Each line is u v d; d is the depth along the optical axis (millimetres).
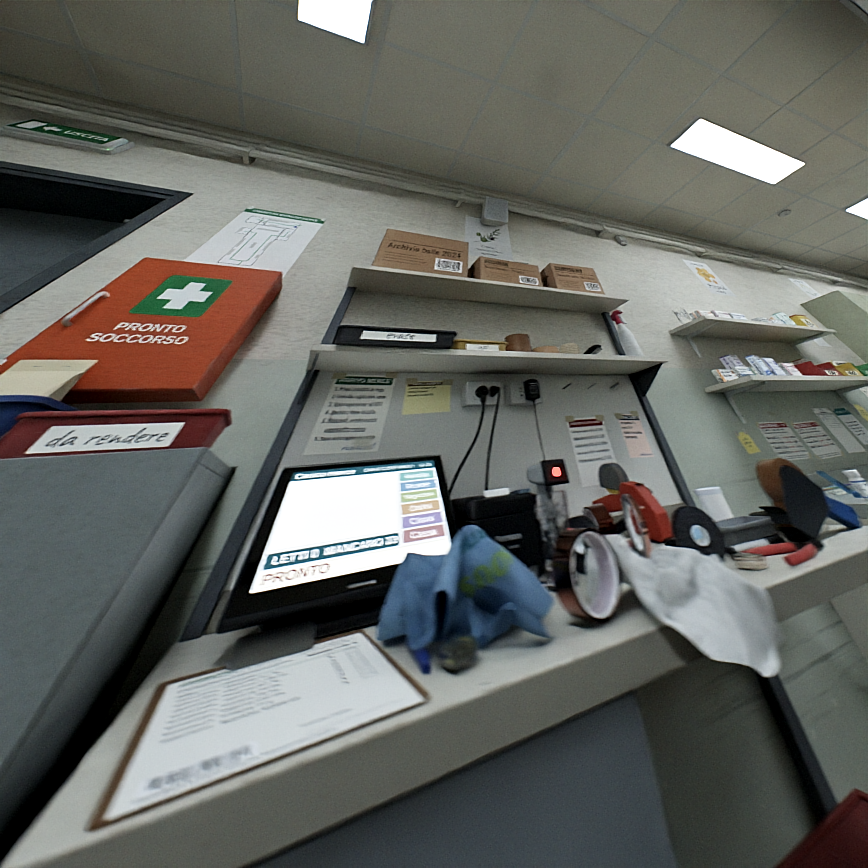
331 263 1204
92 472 364
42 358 621
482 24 1448
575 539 424
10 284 960
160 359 686
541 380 1098
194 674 368
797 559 485
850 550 518
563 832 244
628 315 1606
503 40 1509
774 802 566
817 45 1676
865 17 1366
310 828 212
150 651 479
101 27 1321
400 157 1976
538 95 1743
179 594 526
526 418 969
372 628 443
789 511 610
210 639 477
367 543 534
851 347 2202
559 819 248
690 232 2946
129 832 193
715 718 622
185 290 823
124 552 329
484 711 271
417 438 822
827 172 2475
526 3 1401
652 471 973
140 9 1287
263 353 867
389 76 1588
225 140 1529
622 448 1000
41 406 524
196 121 1652
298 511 567
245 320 818
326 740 243
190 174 1324
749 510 993
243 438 711
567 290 1331
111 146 1253
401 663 342
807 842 454
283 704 290
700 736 597
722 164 2251
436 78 1618
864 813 485
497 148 1994
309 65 1512
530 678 293
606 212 2596
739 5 1490
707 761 577
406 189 1748
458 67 1586
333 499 604
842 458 1320
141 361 671
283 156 1535
